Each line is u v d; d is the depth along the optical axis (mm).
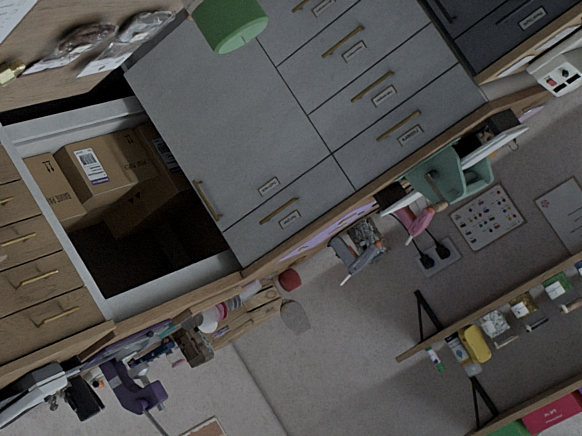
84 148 4746
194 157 4639
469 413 4931
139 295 4301
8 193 4082
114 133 4894
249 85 4455
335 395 5265
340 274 5160
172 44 4614
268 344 5415
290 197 4433
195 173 4647
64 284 4021
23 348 3787
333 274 5178
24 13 1449
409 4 4066
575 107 4506
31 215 4092
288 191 4434
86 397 4448
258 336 5438
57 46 1621
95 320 4020
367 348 5143
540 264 4672
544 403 4539
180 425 5092
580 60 4065
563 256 4618
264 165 4473
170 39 4615
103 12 1598
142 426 4969
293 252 4617
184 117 4635
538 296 4696
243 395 5398
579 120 4505
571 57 4035
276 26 4356
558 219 4602
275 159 4443
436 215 4877
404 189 4408
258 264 4537
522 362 4773
